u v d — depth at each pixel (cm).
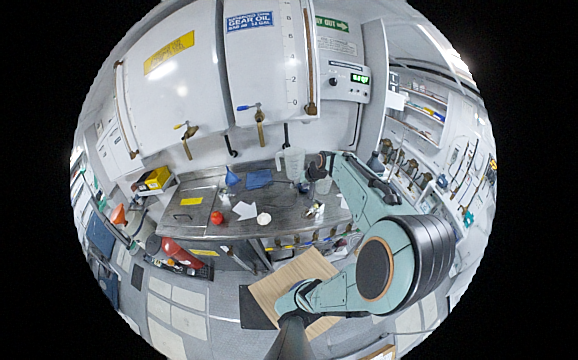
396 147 194.2
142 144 36.1
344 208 58.7
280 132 76.0
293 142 81.0
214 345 34.5
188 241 60.4
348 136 81.9
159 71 21.5
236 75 31.6
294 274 50.8
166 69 22.3
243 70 30.9
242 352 34.9
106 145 28.5
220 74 32.3
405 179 174.0
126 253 82.0
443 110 66.5
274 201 66.0
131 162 44.8
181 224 54.2
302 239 77.8
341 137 81.9
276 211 61.1
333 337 46.8
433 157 110.0
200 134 41.4
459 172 59.0
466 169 44.5
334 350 33.4
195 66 26.0
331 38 41.2
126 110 23.1
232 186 77.0
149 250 71.9
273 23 21.0
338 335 47.4
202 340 35.1
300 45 27.2
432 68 35.7
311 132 78.0
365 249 6.6
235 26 19.8
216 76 30.7
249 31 22.2
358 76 47.4
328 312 11.4
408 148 160.6
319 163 28.7
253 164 85.2
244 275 104.0
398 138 183.5
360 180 12.6
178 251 73.9
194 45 20.6
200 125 39.4
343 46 44.0
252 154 82.5
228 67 29.6
